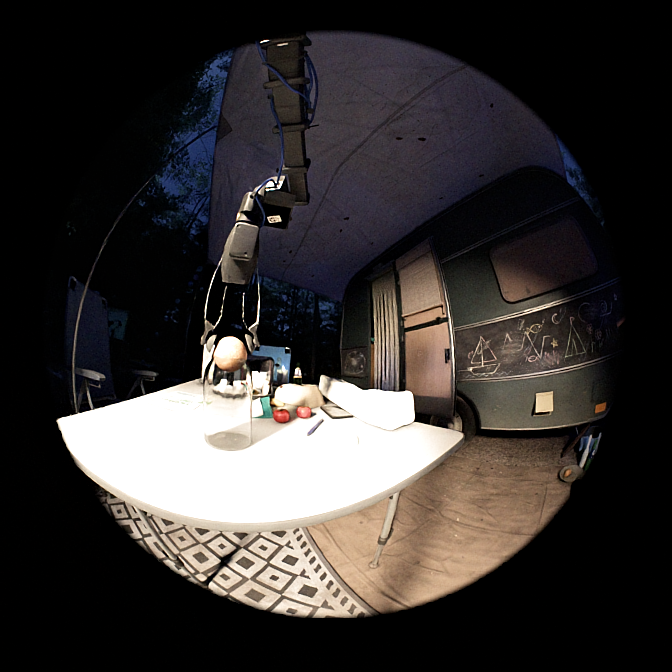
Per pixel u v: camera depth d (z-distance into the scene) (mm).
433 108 337
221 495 104
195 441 203
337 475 192
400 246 1982
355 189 1274
